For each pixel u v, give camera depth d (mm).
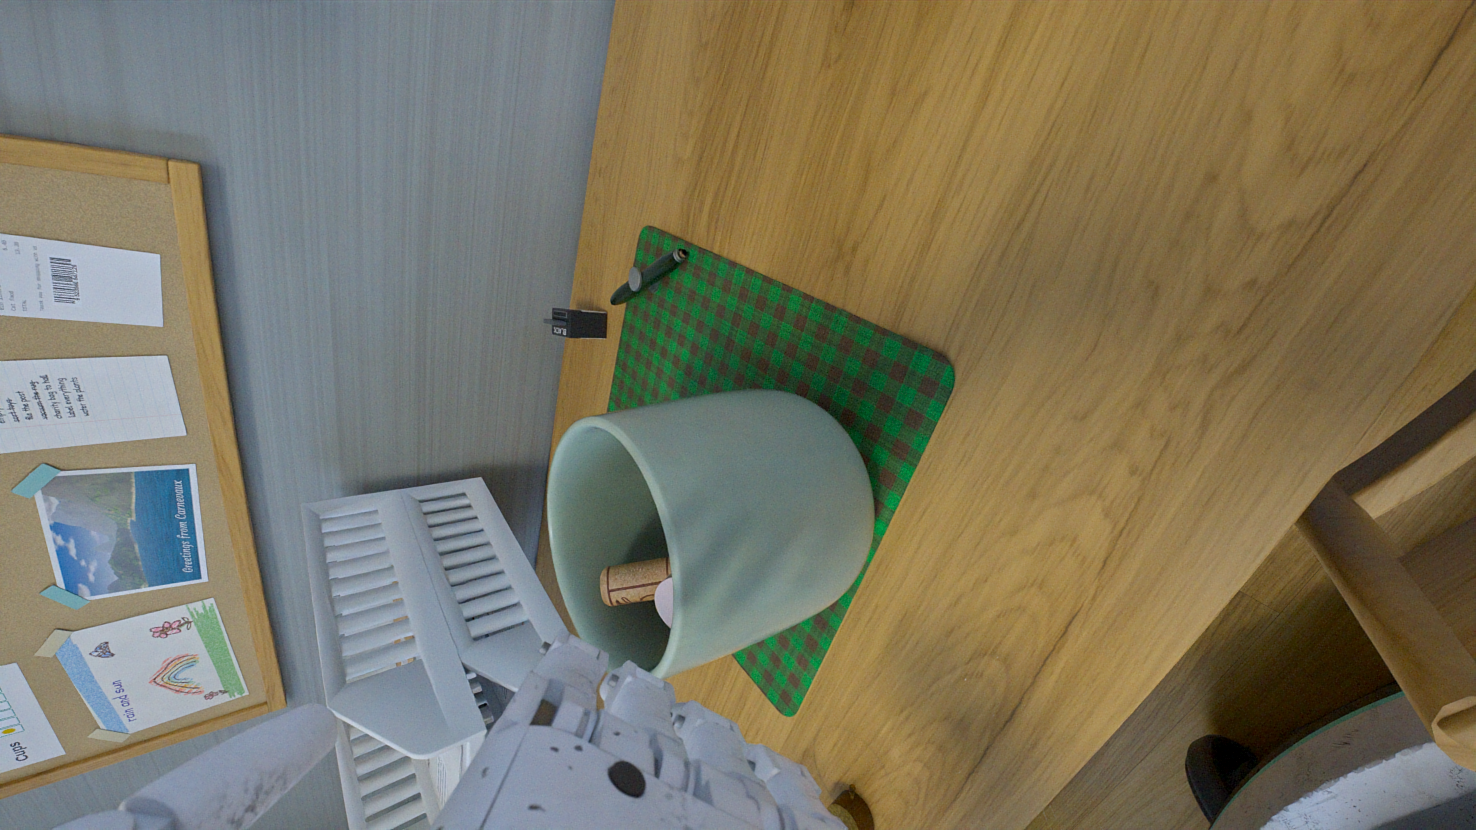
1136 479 215
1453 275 145
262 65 369
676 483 207
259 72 369
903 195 285
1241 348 186
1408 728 418
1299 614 664
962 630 280
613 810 60
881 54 287
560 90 515
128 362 386
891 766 322
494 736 69
